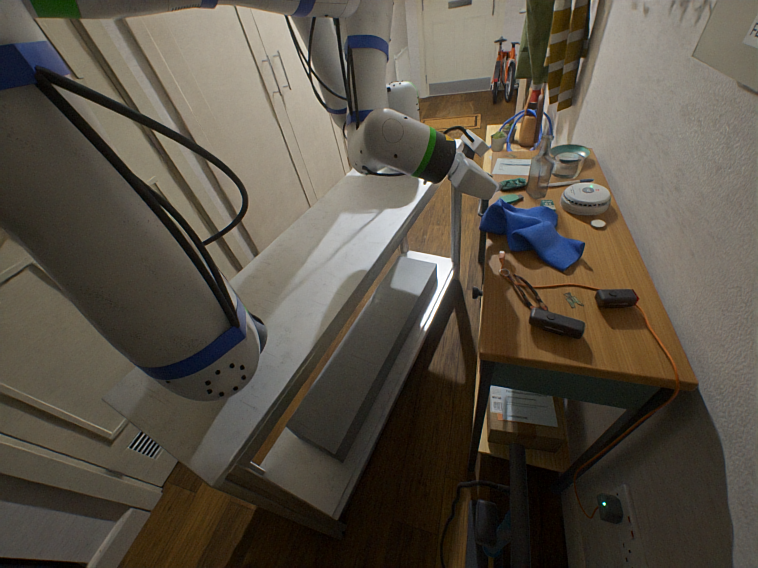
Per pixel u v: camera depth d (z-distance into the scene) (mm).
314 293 711
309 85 1946
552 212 722
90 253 235
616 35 890
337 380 1129
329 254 808
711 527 414
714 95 476
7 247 750
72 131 208
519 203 802
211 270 320
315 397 1095
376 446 1180
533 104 1814
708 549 416
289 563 974
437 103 4085
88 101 879
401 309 1322
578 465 785
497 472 1058
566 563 877
